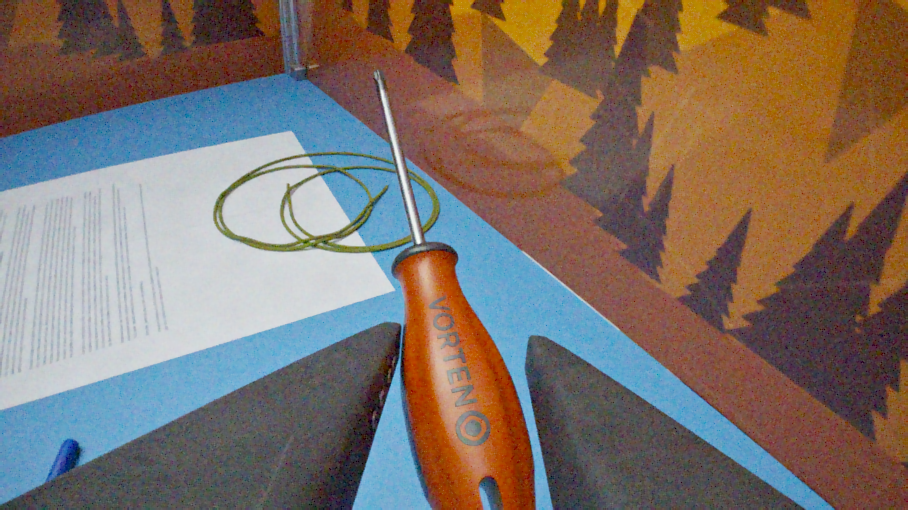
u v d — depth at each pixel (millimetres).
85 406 304
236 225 460
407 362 122
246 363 345
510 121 420
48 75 561
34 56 540
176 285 395
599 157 358
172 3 607
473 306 405
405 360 123
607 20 315
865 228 233
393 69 539
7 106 548
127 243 429
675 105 298
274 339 363
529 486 111
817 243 255
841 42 215
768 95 252
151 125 600
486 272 437
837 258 249
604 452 74
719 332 323
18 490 255
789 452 304
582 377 105
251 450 65
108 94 617
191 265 415
